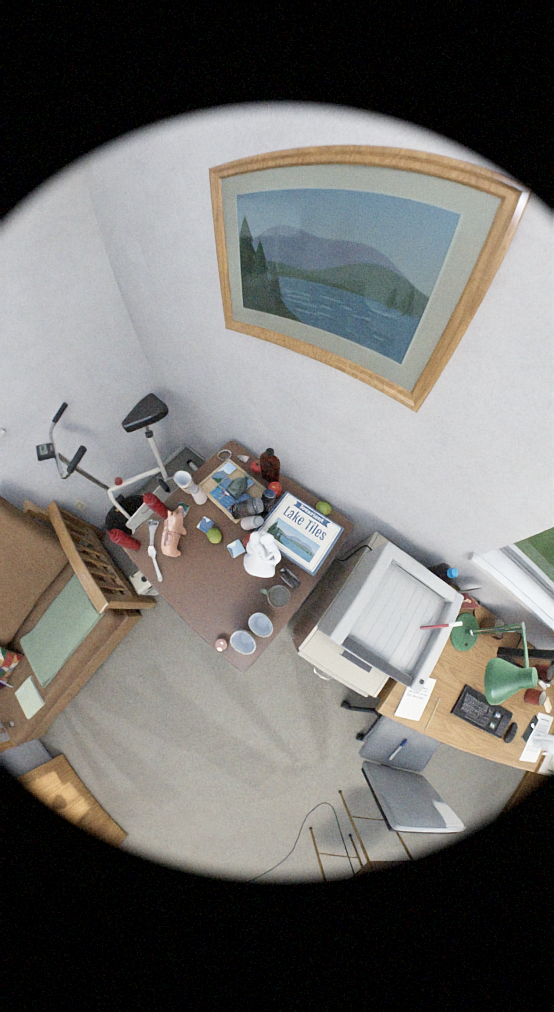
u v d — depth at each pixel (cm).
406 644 54.9
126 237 43.2
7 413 59.6
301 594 79.6
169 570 81.3
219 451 108.6
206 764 82.4
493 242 11.8
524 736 34.7
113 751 75.1
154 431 156.7
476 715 46.8
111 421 119.8
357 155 10.5
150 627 126.5
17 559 70.4
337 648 69.3
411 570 62.6
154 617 130.1
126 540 74.7
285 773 82.1
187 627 129.3
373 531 95.2
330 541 84.5
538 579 50.9
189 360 87.7
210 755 86.4
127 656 114.4
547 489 29.9
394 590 62.9
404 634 56.3
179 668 115.5
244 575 82.3
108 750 74.5
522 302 15.5
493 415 31.7
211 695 108.7
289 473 107.7
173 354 91.8
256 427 95.9
